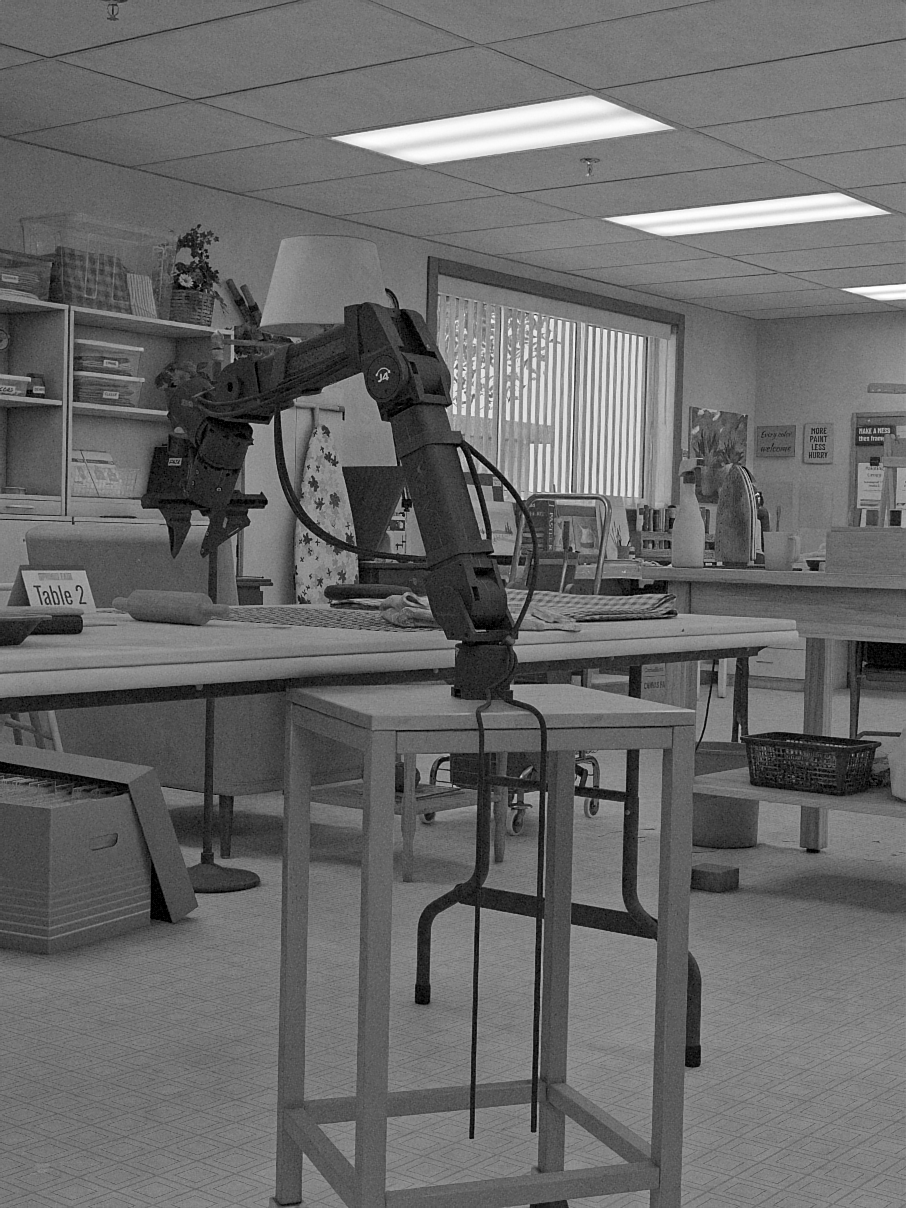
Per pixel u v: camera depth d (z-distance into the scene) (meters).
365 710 1.730
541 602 2.939
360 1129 1.714
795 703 9.677
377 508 7.613
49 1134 2.467
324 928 3.812
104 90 5.805
